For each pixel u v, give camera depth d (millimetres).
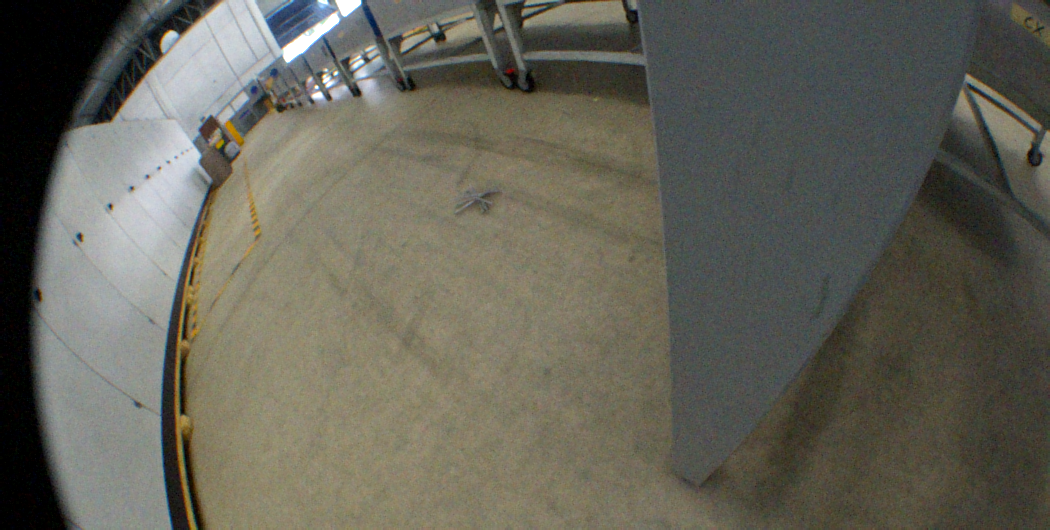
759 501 500
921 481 441
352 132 1728
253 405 774
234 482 642
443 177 1099
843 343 600
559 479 572
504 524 544
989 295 565
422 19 1203
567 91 1275
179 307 1201
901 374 544
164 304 1004
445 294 820
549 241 842
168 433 630
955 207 709
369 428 673
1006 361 482
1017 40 193
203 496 623
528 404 648
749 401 138
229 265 1367
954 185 750
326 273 988
